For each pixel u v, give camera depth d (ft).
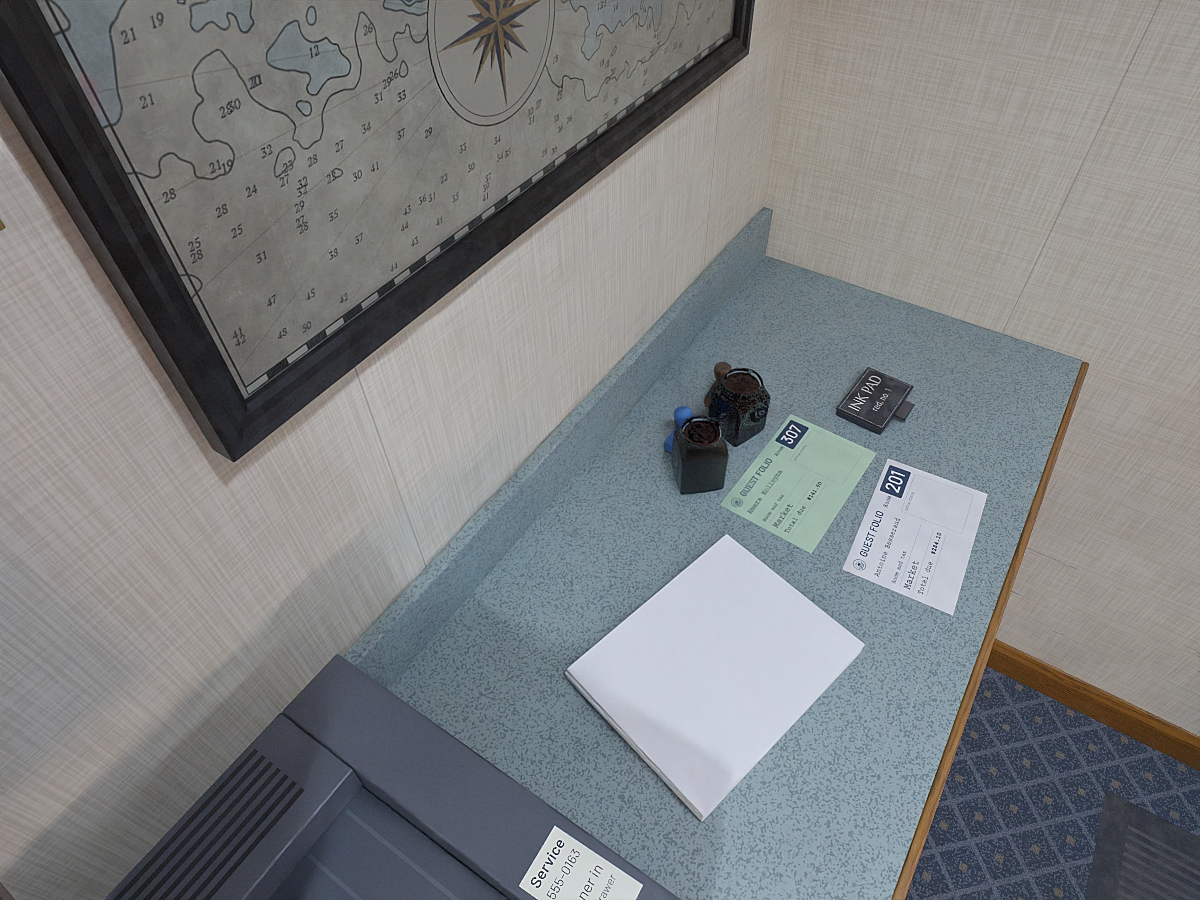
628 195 3.135
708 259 4.192
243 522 2.055
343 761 1.977
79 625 1.753
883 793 2.658
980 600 3.150
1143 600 4.894
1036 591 5.358
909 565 3.268
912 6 3.492
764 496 3.535
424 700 2.924
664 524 3.446
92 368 1.539
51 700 1.770
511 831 1.849
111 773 2.017
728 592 3.116
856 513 3.460
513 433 3.120
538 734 2.826
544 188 2.452
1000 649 5.900
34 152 1.273
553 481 3.466
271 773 1.956
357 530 2.496
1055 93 3.398
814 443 3.745
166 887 1.787
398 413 2.432
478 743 2.809
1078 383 3.980
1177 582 4.666
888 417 3.782
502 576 3.285
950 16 3.434
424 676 2.989
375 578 2.696
